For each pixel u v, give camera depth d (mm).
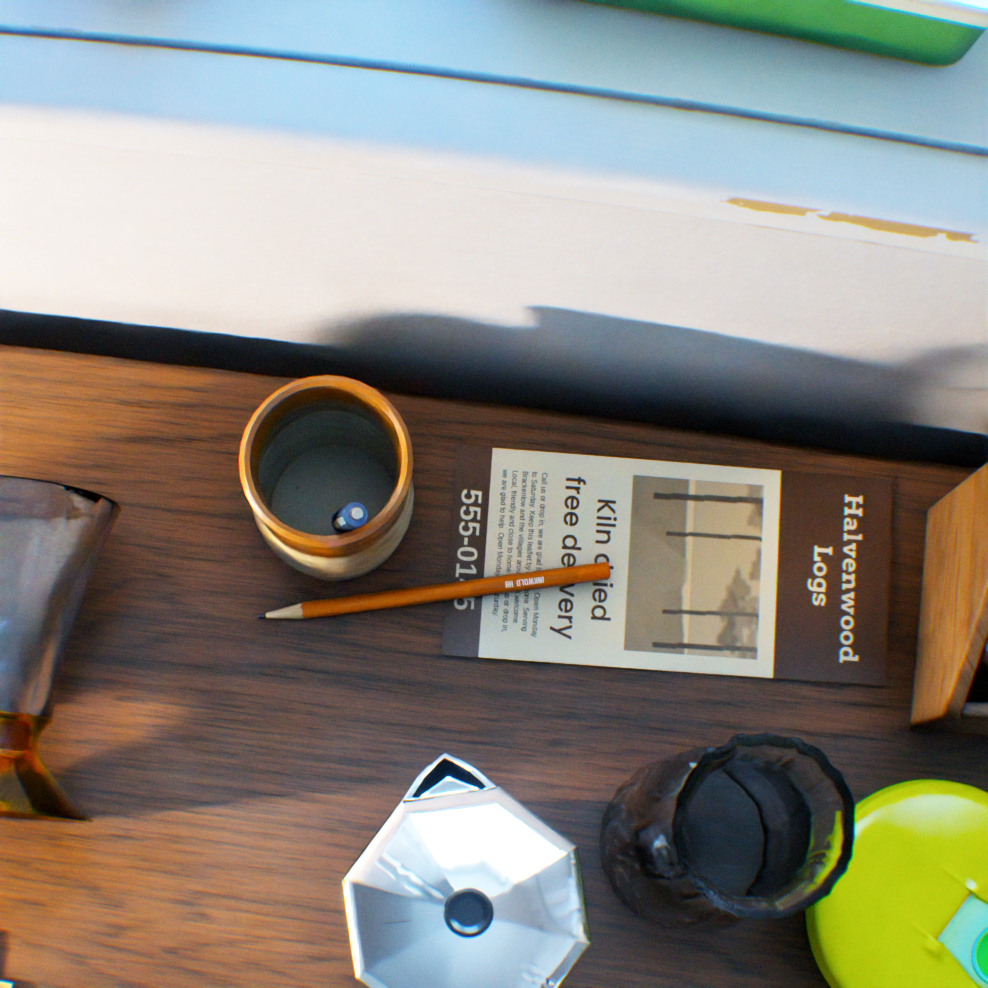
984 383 847
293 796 877
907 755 887
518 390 964
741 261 739
